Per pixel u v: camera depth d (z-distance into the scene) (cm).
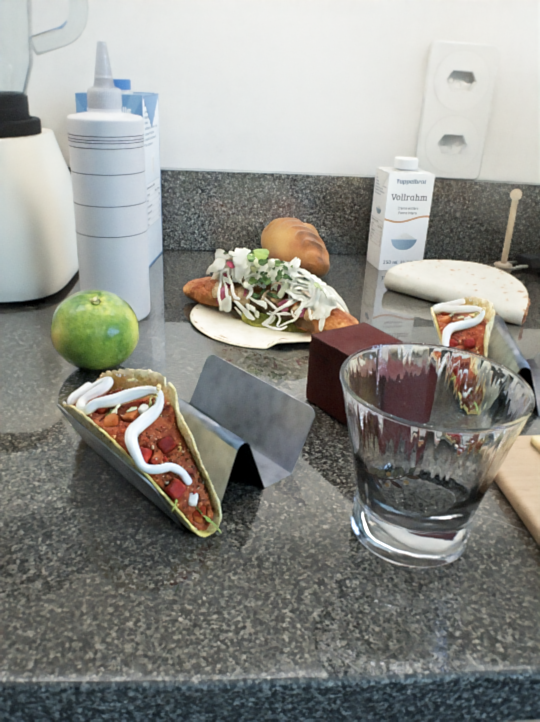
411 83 74.2
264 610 27.0
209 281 59.7
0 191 54.6
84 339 43.8
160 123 74.4
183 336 54.0
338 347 40.8
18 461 36.1
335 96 74.3
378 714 24.9
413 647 25.5
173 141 75.3
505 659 25.1
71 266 63.7
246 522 32.3
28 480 34.6
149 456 30.0
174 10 69.3
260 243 79.4
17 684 23.1
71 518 31.9
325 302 53.4
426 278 65.4
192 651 24.9
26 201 55.6
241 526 32.0
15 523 31.3
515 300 60.9
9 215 55.0
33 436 38.6
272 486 35.2
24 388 44.2
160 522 31.9
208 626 26.1
